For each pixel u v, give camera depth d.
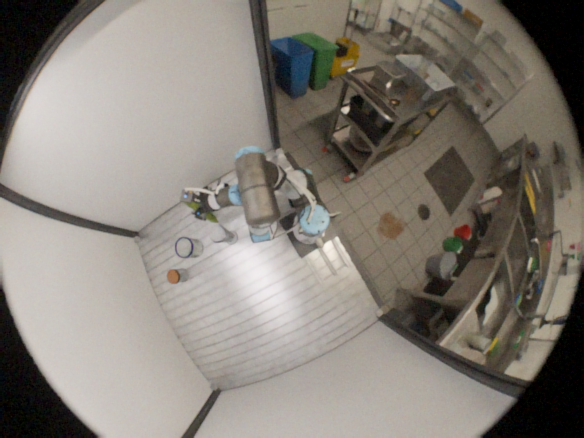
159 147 0.460
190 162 0.613
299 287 0.699
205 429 0.259
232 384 0.573
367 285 0.697
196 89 0.372
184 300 0.680
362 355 0.486
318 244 0.666
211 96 0.421
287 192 0.516
